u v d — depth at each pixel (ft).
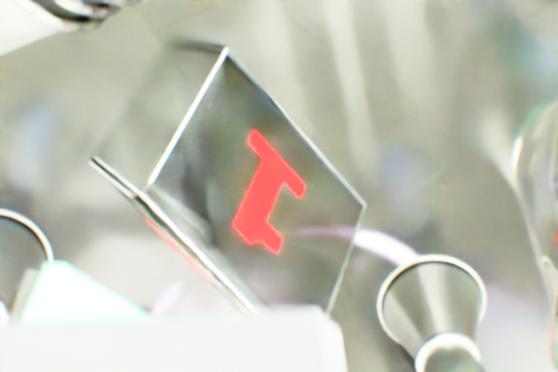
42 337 0.230
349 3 1.444
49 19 1.187
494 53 1.475
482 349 1.653
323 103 1.497
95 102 1.489
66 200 1.543
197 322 0.233
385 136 1.517
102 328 0.232
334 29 1.457
